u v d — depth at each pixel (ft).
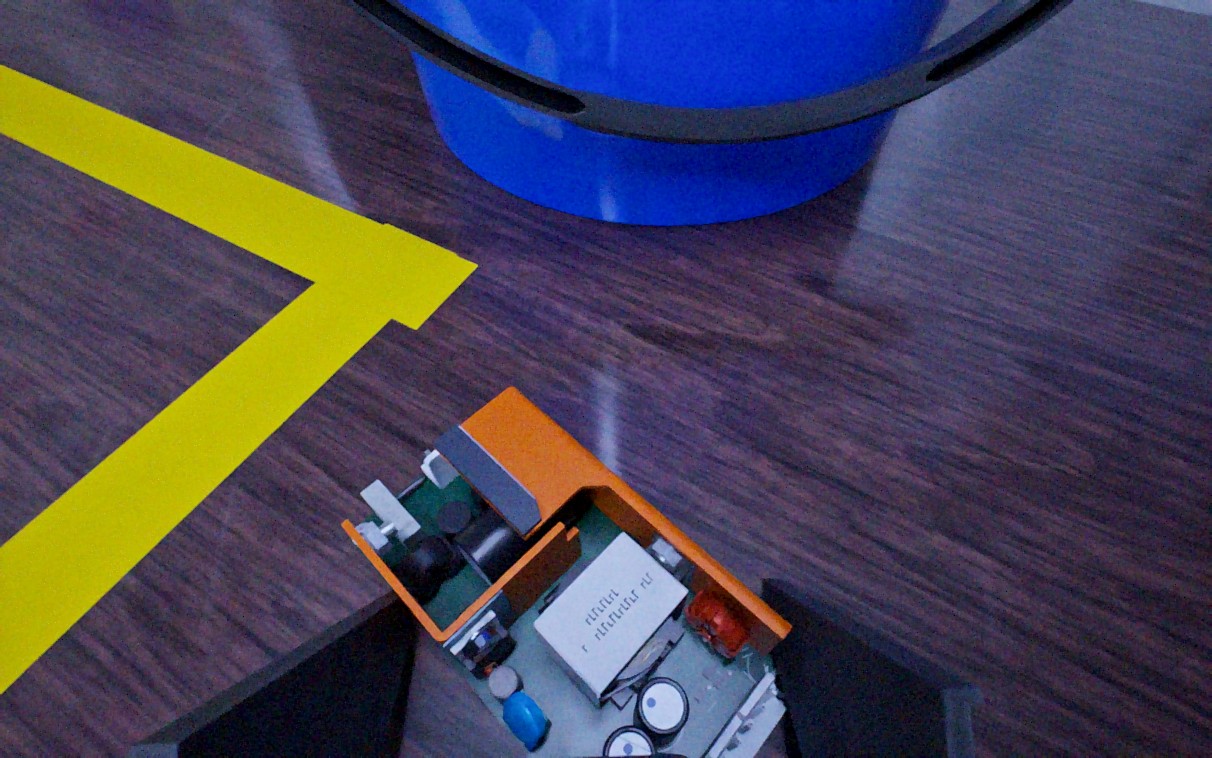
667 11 0.531
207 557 0.506
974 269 0.699
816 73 0.603
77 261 0.713
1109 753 0.422
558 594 0.421
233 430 0.577
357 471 0.552
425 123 0.877
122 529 0.520
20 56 0.995
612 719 0.423
